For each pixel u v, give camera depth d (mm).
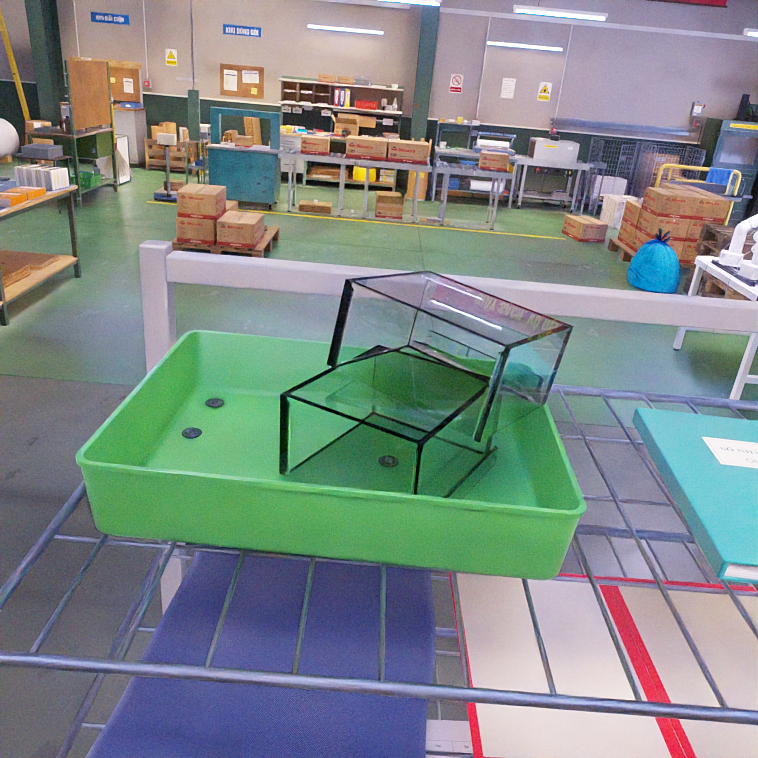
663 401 777
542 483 542
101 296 5272
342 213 9082
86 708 569
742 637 704
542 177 11467
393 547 459
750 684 648
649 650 677
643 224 7569
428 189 11593
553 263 7506
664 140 11175
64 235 6844
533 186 11533
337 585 723
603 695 621
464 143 11267
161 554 751
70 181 7866
